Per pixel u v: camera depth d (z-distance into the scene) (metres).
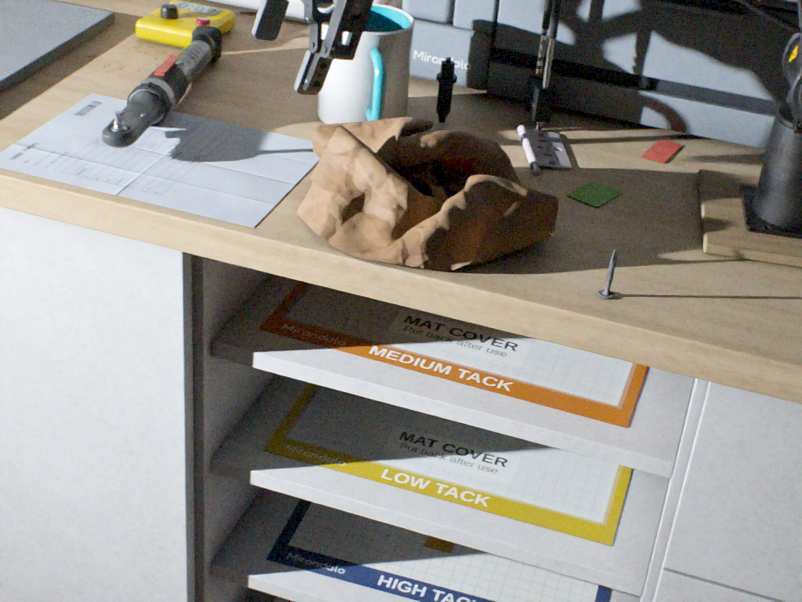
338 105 1.103
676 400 1.054
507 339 1.110
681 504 0.961
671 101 1.156
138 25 1.254
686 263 0.961
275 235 0.944
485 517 1.102
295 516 1.273
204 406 1.094
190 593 1.200
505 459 1.172
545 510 1.116
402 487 1.126
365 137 0.997
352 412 1.215
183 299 1.020
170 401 1.079
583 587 1.221
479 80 1.207
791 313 0.910
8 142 1.041
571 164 1.099
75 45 1.235
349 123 1.011
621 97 1.170
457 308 0.914
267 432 1.179
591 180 1.075
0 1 1.296
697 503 0.956
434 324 1.121
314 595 1.183
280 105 1.156
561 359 1.091
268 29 1.050
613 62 1.156
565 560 1.064
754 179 1.083
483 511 1.109
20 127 1.068
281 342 1.079
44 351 1.097
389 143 0.966
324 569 1.212
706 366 0.872
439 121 1.149
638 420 1.025
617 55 1.151
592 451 1.000
